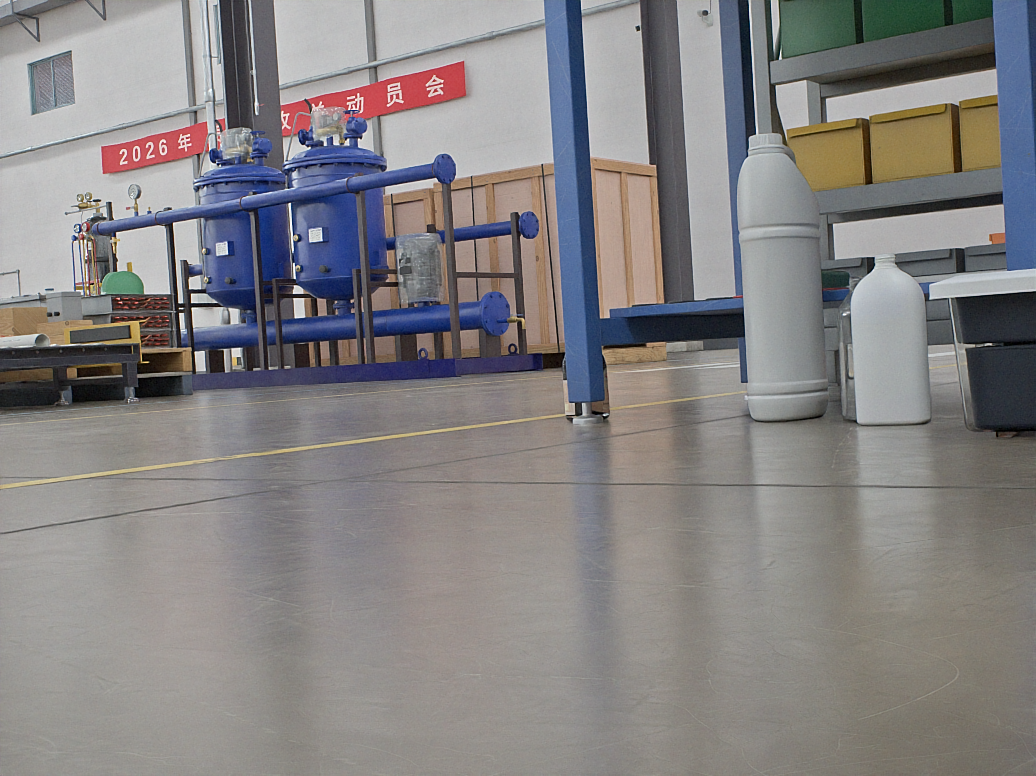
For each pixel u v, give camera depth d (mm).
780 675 419
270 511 999
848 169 2493
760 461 1157
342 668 467
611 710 391
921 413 1483
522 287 8033
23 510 1129
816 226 1730
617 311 2022
